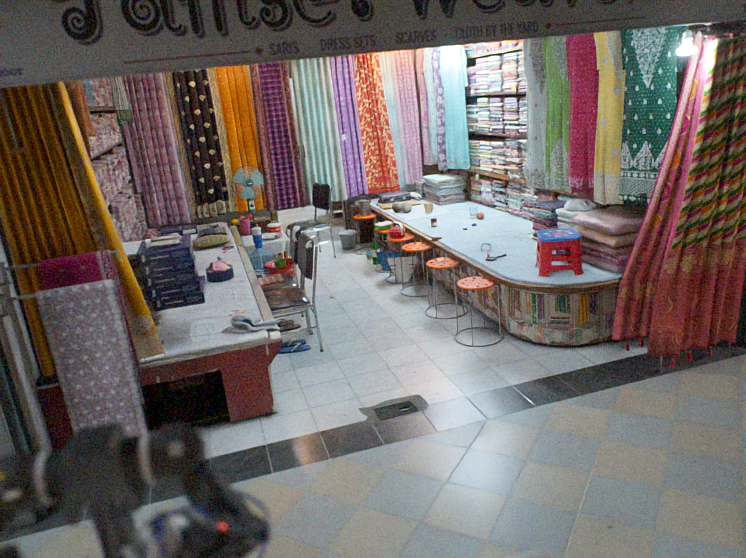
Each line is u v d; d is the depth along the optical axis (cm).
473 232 560.3
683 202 346.4
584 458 304.1
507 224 576.5
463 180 693.5
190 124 688.3
